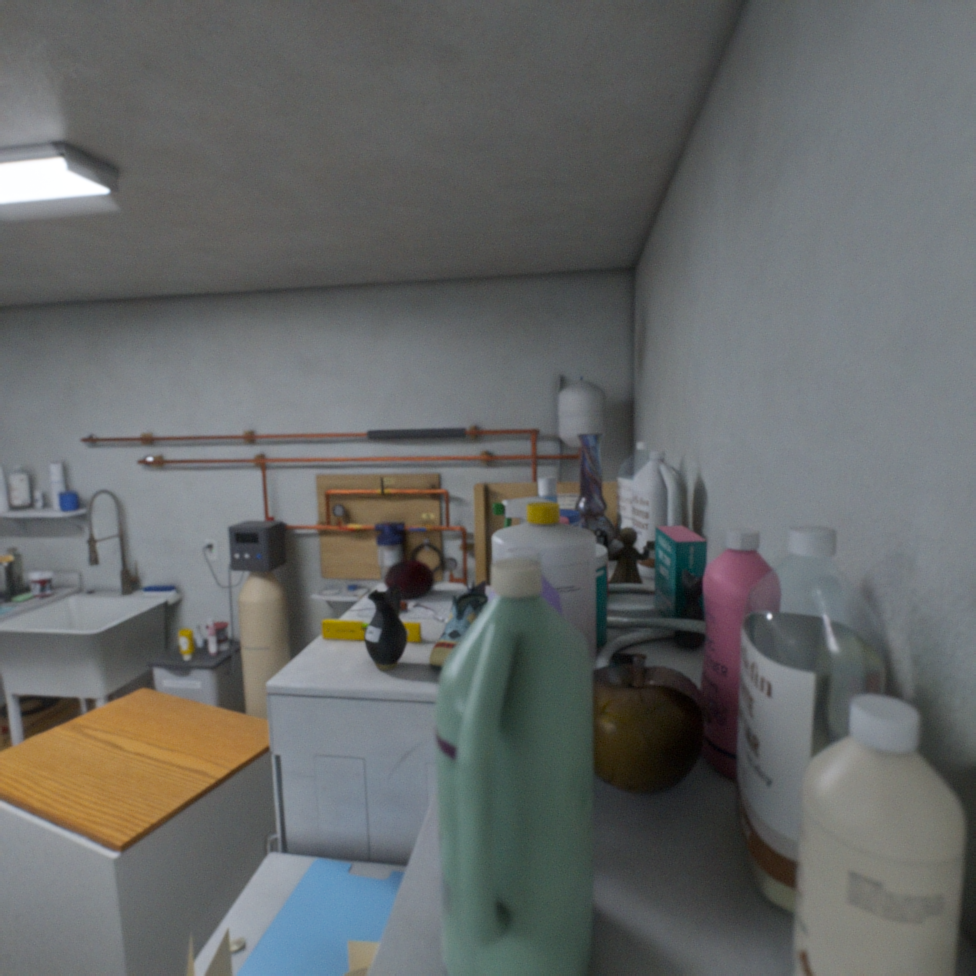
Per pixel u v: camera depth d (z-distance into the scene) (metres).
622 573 1.237
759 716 0.442
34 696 3.406
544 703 0.324
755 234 0.901
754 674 0.449
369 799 1.159
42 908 1.657
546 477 1.590
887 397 0.521
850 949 0.317
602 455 2.860
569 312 2.801
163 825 1.595
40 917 1.668
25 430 3.340
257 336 3.056
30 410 3.319
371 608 1.546
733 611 0.577
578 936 0.357
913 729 0.314
